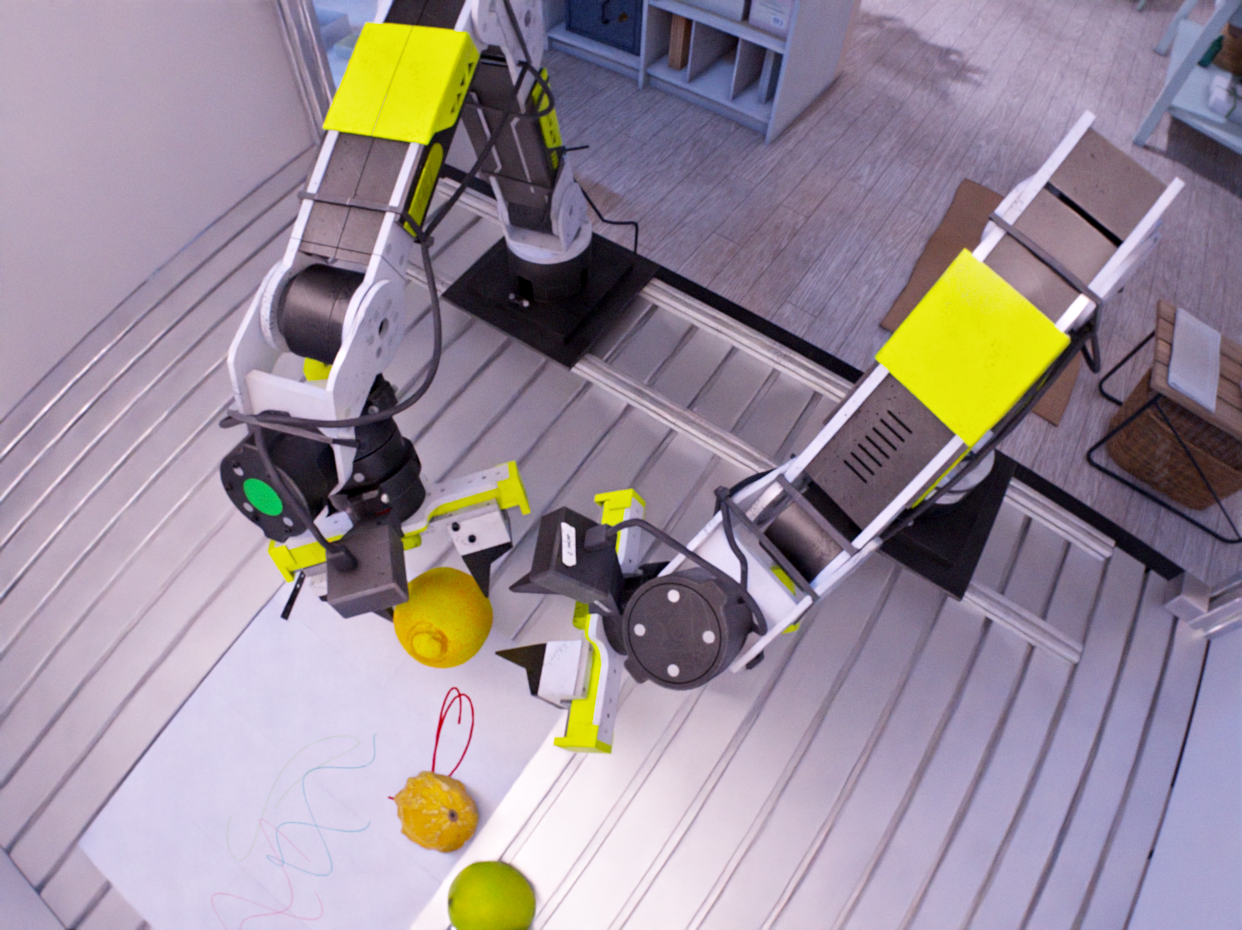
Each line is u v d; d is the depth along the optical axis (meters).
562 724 0.629
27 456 0.747
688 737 0.625
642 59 2.451
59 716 0.617
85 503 0.727
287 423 0.363
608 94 2.549
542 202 0.665
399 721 0.626
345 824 0.580
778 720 0.632
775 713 0.636
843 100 2.588
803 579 0.372
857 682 0.649
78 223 0.743
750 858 0.575
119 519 0.720
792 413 0.789
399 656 0.654
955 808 0.591
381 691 0.638
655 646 0.383
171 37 0.712
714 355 0.824
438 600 0.518
